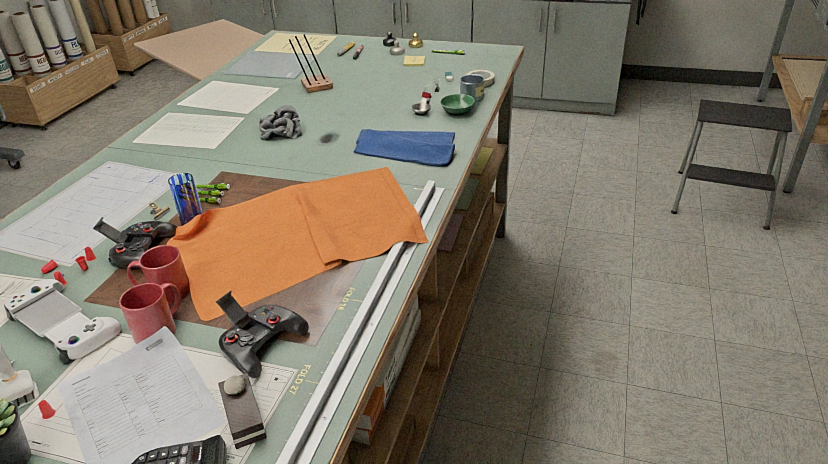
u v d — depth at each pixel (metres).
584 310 2.602
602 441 2.100
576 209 3.192
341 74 2.385
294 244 1.525
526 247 2.958
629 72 4.438
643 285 2.711
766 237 2.944
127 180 1.810
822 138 3.054
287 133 1.970
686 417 2.164
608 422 2.159
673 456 2.046
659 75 4.392
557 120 3.996
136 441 1.091
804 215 3.070
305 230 1.570
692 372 2.319
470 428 2.161
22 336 1.314
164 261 1.402
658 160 3.545
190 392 1.173
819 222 3.020
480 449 2.093
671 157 3.566
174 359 1.241
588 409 2.205
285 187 1.741
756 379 2.283
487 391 2.285
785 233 2.962
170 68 4.995
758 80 4.231
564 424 2.159
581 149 3.684
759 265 2.786
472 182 2.480
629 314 2.573
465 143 1.906
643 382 2.291
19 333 1.322
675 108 4.058
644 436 2.110
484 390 2.290
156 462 1.035
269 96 2.248
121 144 1.993
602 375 2.324
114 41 4.730
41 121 4.113
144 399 1.164
